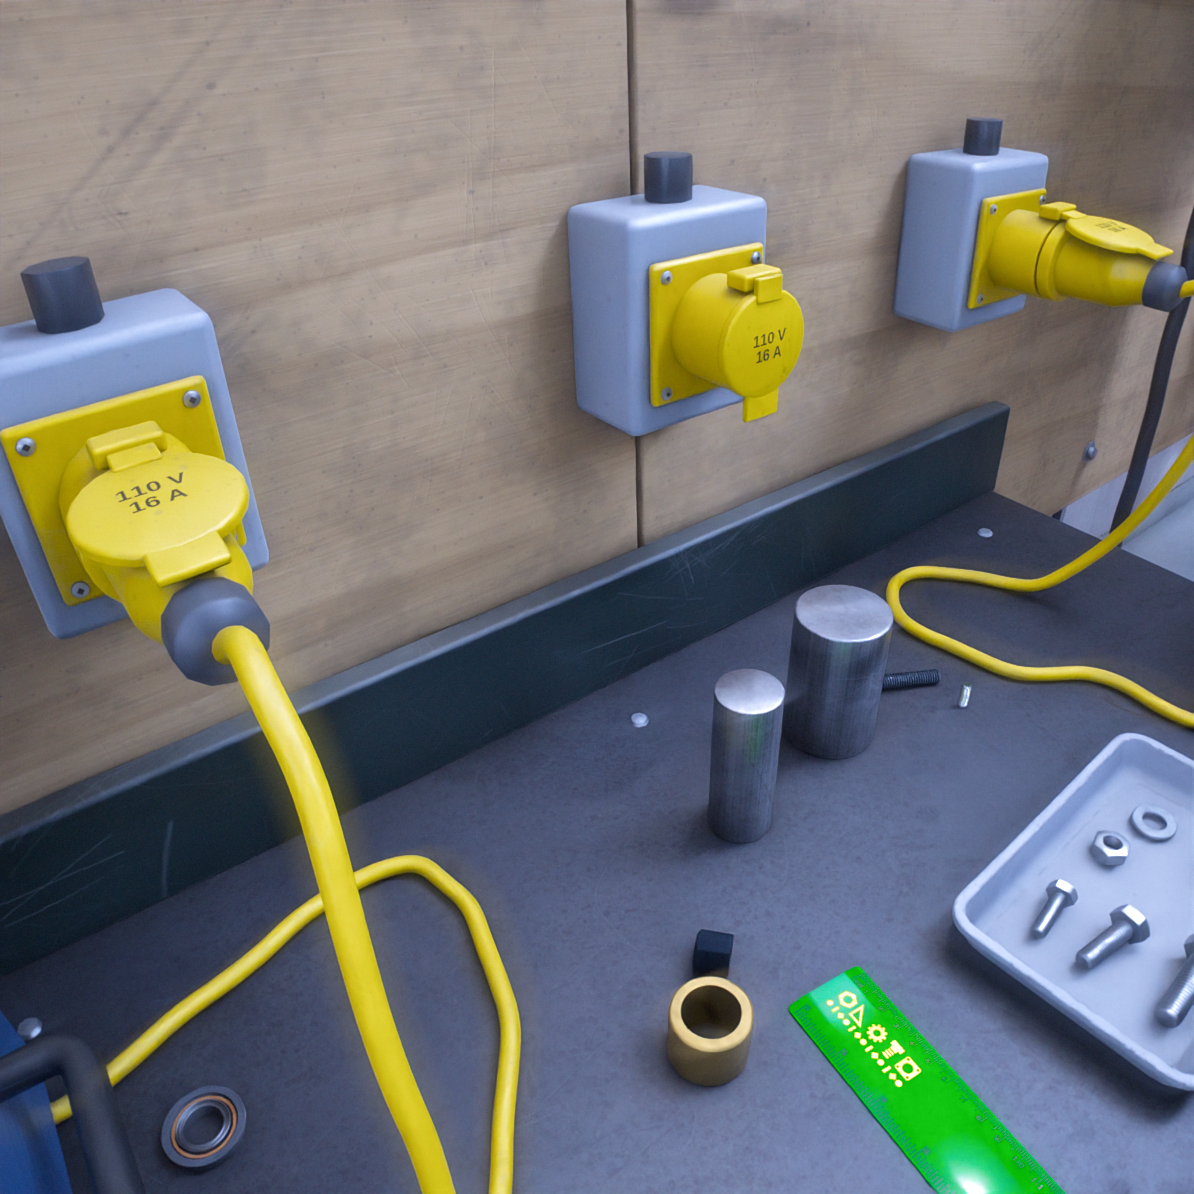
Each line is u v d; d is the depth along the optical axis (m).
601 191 0.462
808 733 0.524
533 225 0.448
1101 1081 0.358
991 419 0.735
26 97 0.301
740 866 0.466
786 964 0.417
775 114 0.505
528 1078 0.374
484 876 0.466
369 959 0.218
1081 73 0.660
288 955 0.427
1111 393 0.919
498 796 0.512
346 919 0.214
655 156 0.438
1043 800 0.492
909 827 0.482
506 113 0.413
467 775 0.527
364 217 0.396
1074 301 0.794
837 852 0.471
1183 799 0.482
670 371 0.461
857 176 0.565
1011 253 0.568
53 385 0.301
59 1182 0.304
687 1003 0.378
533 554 0.541
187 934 0.436
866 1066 0.370
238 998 0.407
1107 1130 0.341
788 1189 0.332
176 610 0.245
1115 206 0.771
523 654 0.531
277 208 0.372
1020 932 0.422
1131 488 0.923
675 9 0.439
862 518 0.680
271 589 0.448
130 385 0.317
